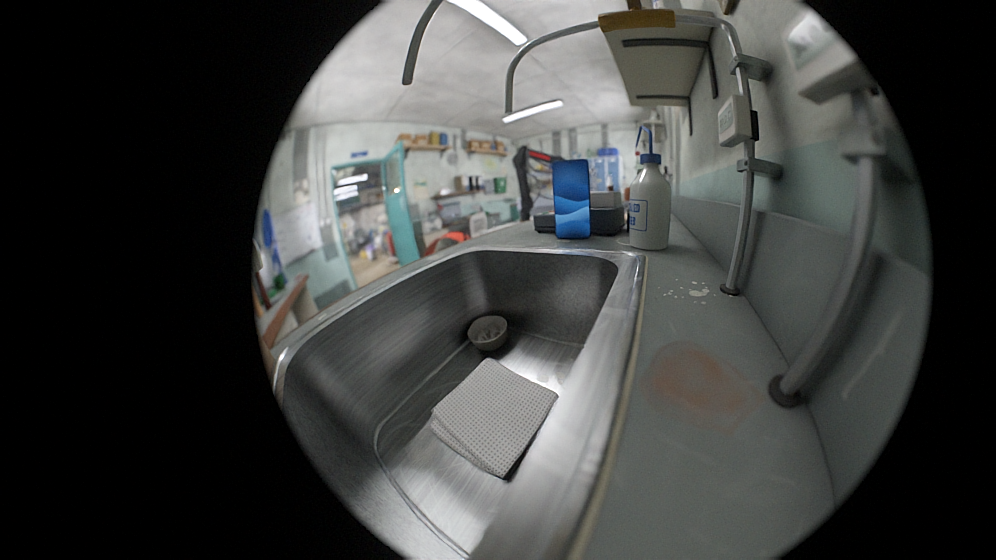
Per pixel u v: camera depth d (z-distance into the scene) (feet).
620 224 1.479
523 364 1.051
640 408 0.257
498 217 12.277
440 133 7.461
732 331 0.396
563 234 1.298
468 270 1.164
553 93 7.321
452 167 9.449
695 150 1.420
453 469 0.412
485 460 0.470
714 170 0.984
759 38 0.173
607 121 11.892
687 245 1.121
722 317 0.452
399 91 3.049
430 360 0.874
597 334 0.424
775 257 0.367
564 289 1.070
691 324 0.442
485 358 1.068
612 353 0.369
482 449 0.512
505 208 15.265
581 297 1.056
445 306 1.015
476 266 1.187
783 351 0.283
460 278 1.125
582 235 1.289
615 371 0.317
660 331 0.430
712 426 0.203
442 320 0.990
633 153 12.656
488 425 0.623
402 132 5.463
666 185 0.897
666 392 0.279
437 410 0.607
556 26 2.757
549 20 2.456
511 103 0.536
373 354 0.520
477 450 0.501
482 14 1.509
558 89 6.961
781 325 0.313
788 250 0.311
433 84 3.797
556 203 1.217
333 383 0.255
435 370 0.885
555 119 11.034
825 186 0.197
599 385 0.299
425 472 0.343
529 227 1.892
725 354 0.334
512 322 1.346
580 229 1.274
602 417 0.235
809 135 0.200
